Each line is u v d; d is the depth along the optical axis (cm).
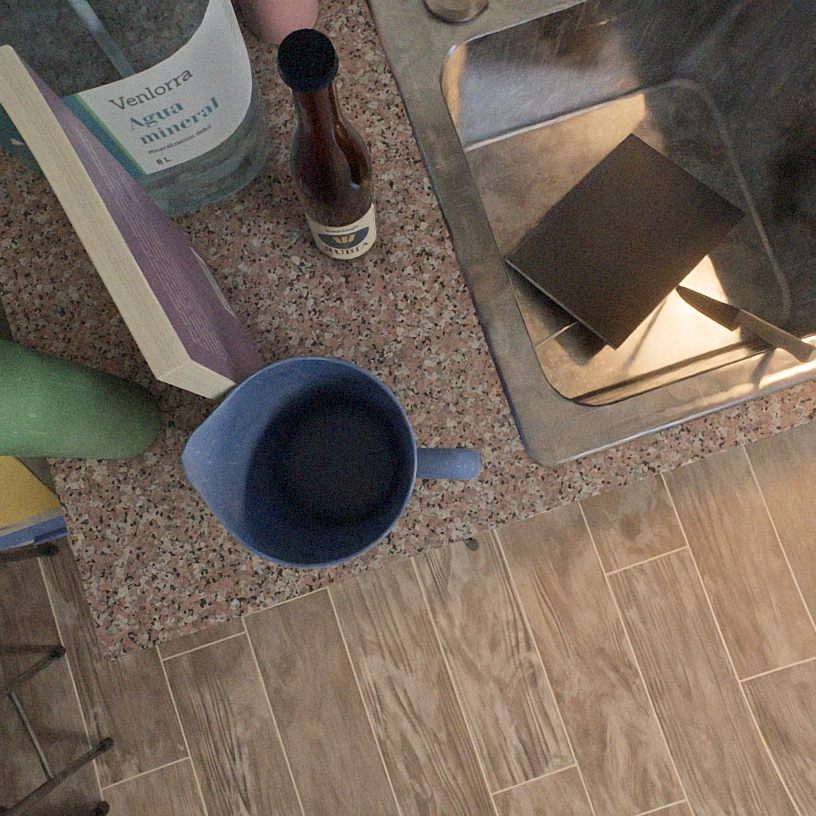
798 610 137.2
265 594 49.6
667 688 135.7
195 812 133.6
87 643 136.8
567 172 70.3
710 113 70.9
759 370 50.8
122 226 27.7
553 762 134.4
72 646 136.7
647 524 138.9
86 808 133.8
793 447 140.4
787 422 50.7
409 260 52.0
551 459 50.0
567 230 67.6
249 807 133.6
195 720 135.3
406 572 138.1
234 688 135.9
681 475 139.9
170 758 134.6
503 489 50.3
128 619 49.4
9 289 51.8
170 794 133.9
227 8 38.3
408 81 53.0
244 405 35.6
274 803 133.7
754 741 134.7
